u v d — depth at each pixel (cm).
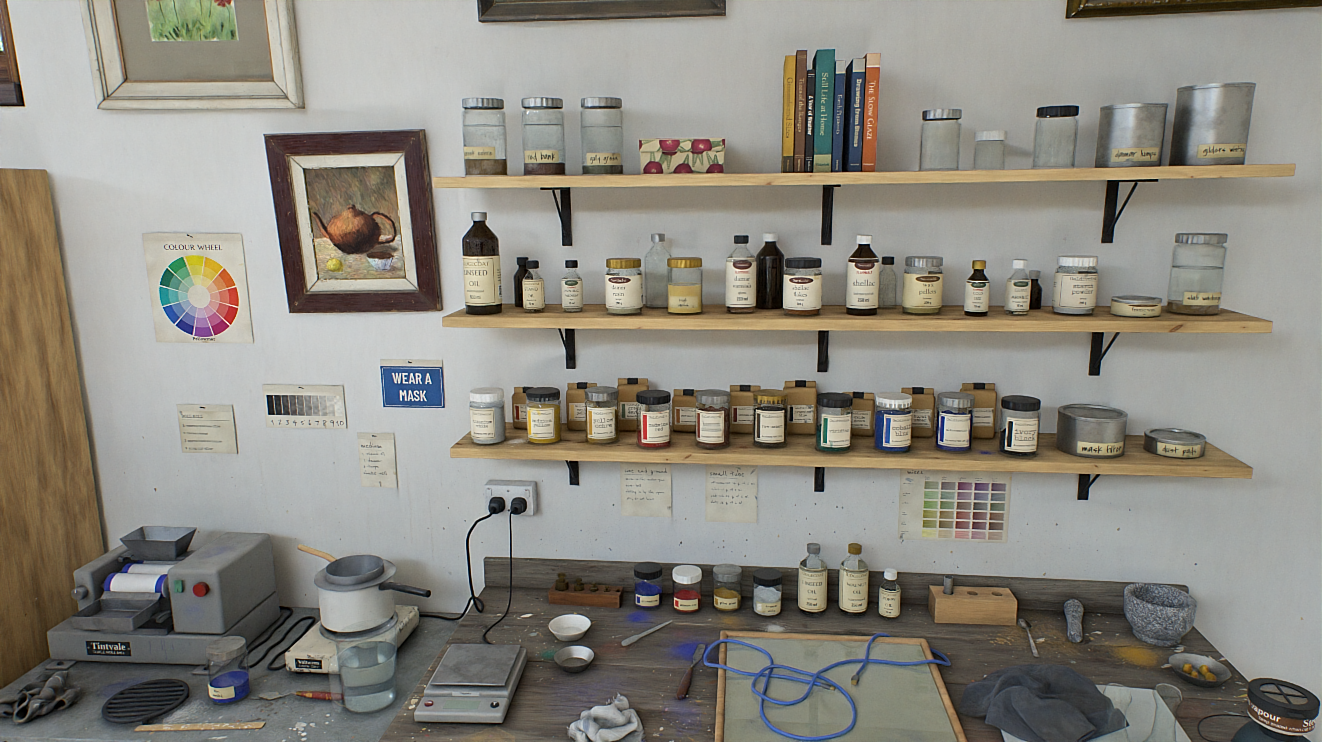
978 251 193.1
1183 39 180.7
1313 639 202.6
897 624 197.6
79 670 199.4
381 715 180.0
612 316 184.4
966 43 184.9
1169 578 203.3
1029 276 187.7
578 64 194.1
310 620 219.6
